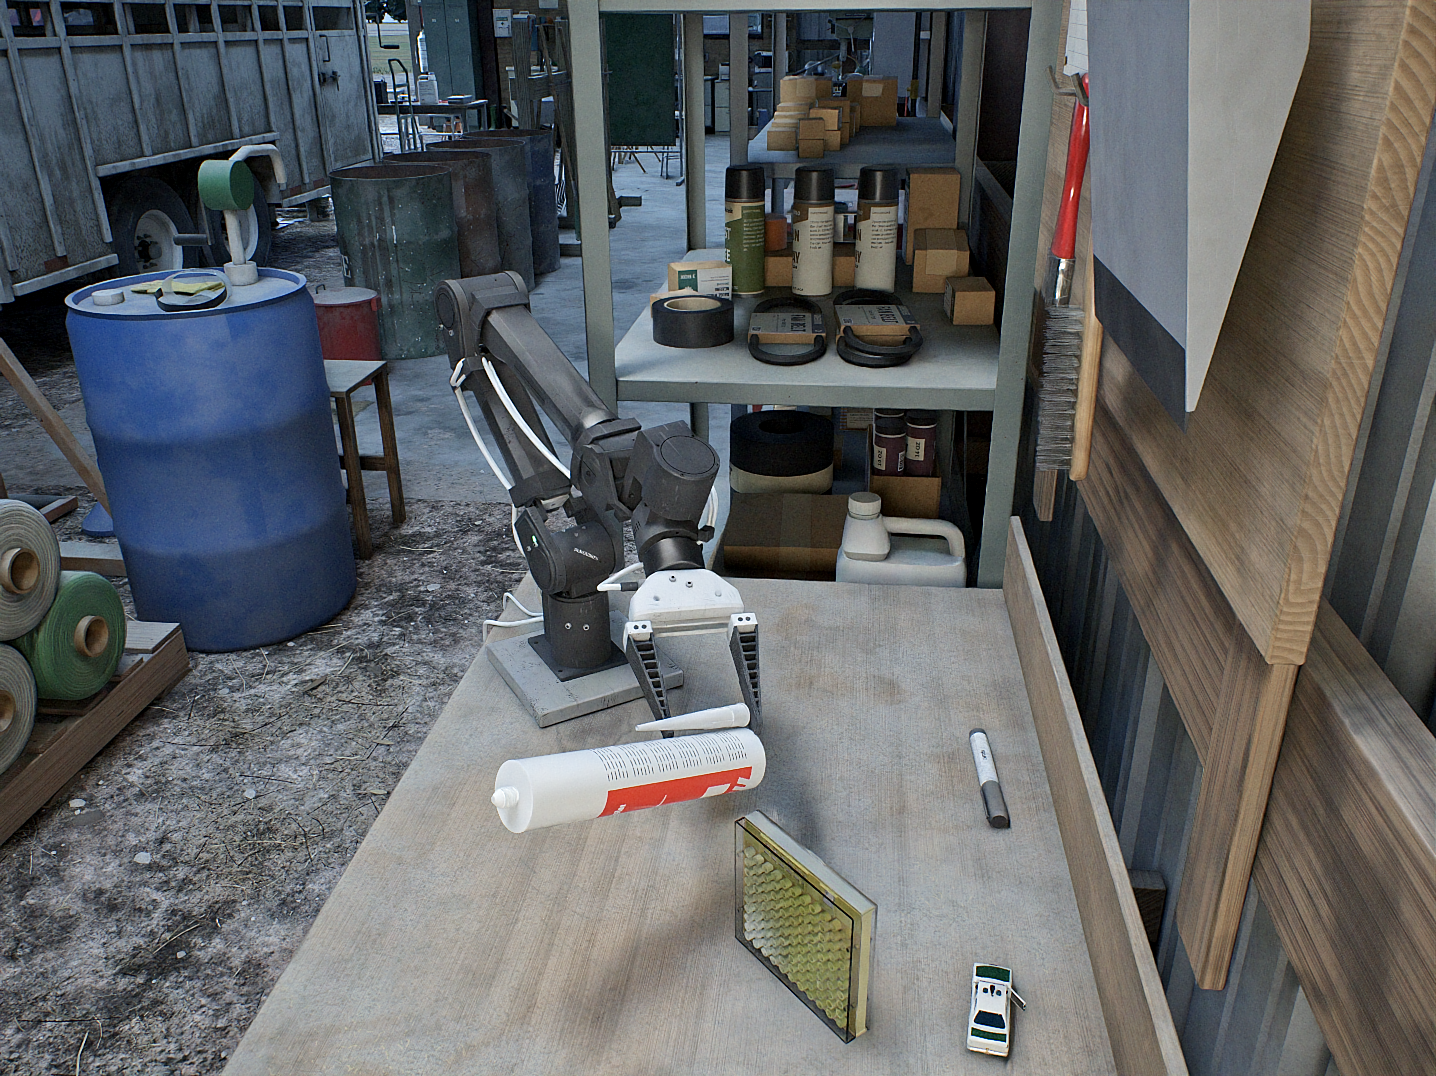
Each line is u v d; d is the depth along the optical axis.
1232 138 0.492
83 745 2.528
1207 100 0.487
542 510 1.194
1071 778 0.965
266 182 7.290
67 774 2.479
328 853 2.288
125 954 2.044
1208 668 0.718
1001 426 1.413
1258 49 0.477
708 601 0.970
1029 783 1.072
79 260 5.447
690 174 2.201
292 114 7.426
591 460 1.053
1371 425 0.961
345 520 3.199
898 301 1.704
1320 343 0.482
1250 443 0.561
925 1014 0.825
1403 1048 0.457
